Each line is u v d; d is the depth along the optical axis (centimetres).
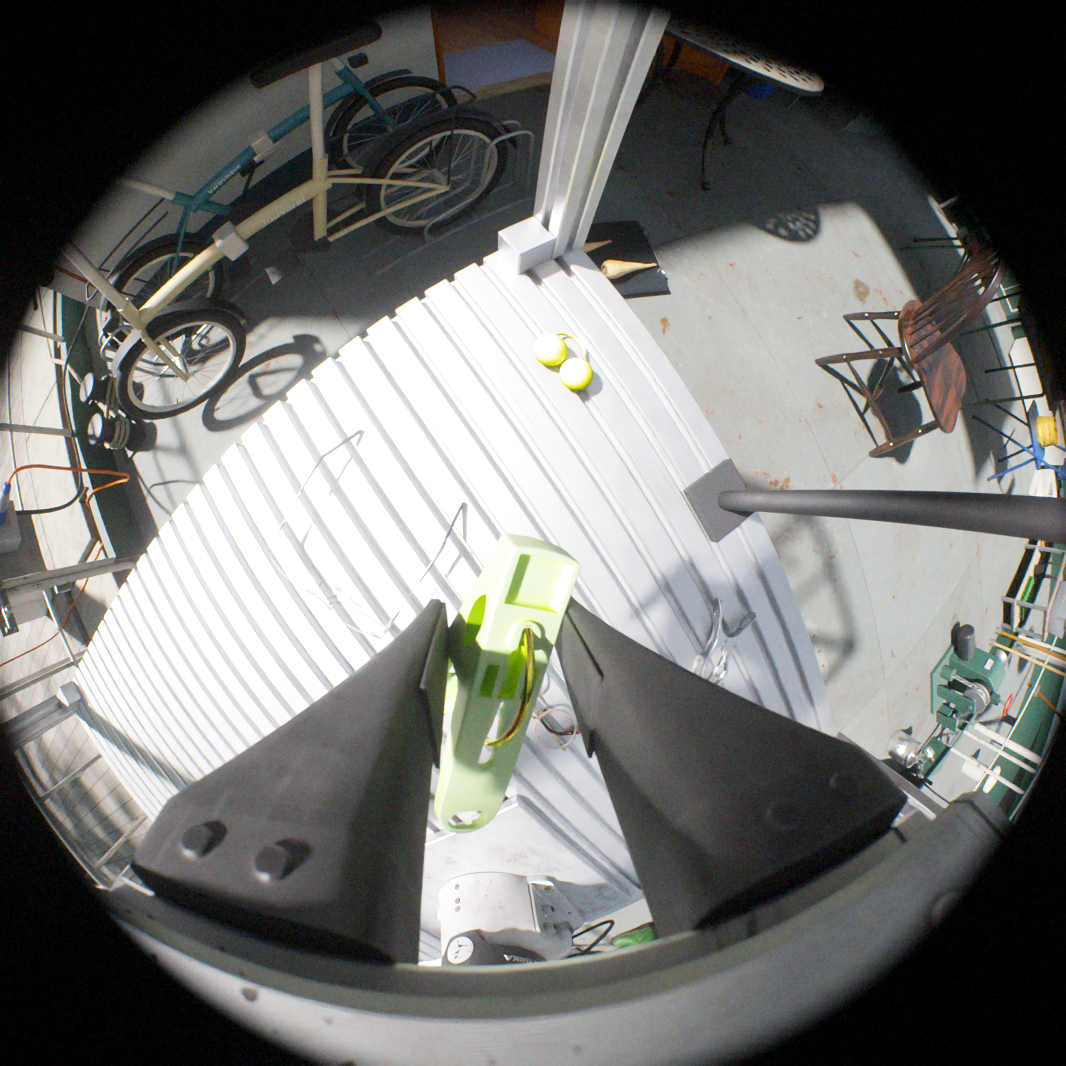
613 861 42.8
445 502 34.7
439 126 60.7
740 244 114.9
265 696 35.7
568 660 9.1
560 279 32.8
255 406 111.6
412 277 110.3
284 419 32.6
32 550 54.1
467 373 33.5
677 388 34.8
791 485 127.7
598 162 19.5
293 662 35.5
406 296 111.2
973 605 148.5
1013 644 137.5
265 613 34.7
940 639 147.1
